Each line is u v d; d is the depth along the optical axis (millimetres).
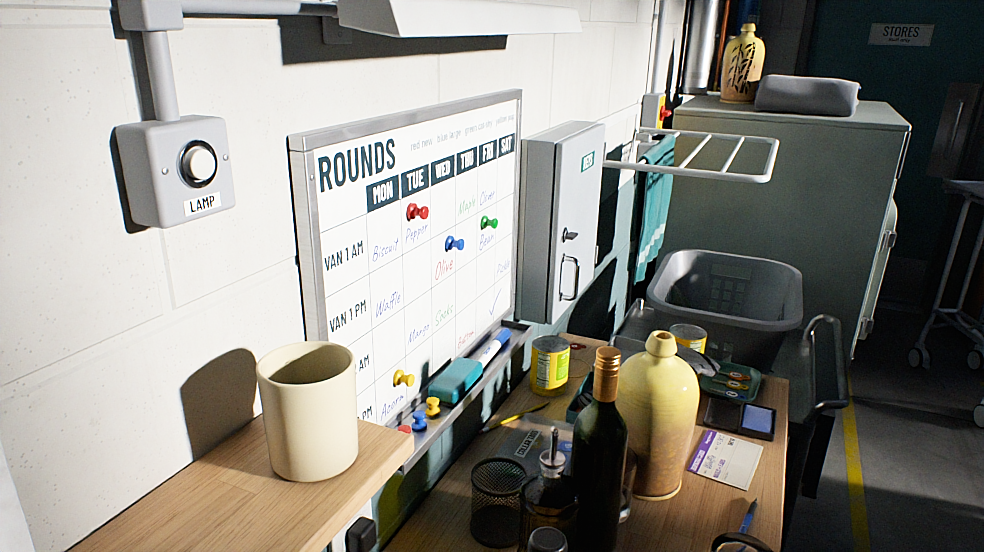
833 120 1953
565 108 1349
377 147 727
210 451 585
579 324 1773
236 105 551
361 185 711
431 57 828
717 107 2174
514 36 1053
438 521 980
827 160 1996
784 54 3768
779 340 1559
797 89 2050
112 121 453
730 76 2271
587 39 1406
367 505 855
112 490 504
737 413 1264
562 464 815
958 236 3153
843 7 3660
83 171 440
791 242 2117
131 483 519
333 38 643
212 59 521
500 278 1138
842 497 2368
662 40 2147
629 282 2341
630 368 998
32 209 414
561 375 1300
